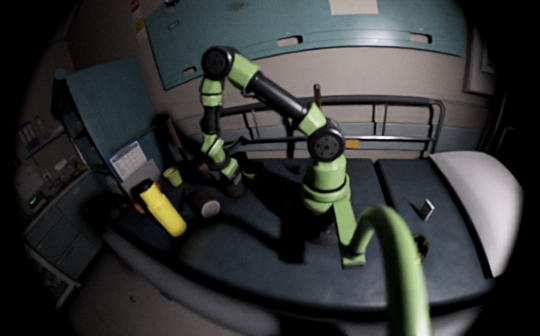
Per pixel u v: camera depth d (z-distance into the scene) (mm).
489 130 427
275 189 643
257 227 508
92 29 716
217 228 532
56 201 811
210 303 113
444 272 223
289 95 279
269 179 703
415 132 643
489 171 257
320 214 360
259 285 351
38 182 815
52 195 918
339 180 333
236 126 992
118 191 1167
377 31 450
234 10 552
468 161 345
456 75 408
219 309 108
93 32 737
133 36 742
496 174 232
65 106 650
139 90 883
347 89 680
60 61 850
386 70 560
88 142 1067
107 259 1210
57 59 801
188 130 1127
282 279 355
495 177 229
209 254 449
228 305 112
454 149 584
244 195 649
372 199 491
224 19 589
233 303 115
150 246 500
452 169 393
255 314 104
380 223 112
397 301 58
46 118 869
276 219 520
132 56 847
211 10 567
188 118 1056
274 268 384
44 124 855
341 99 624
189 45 704
